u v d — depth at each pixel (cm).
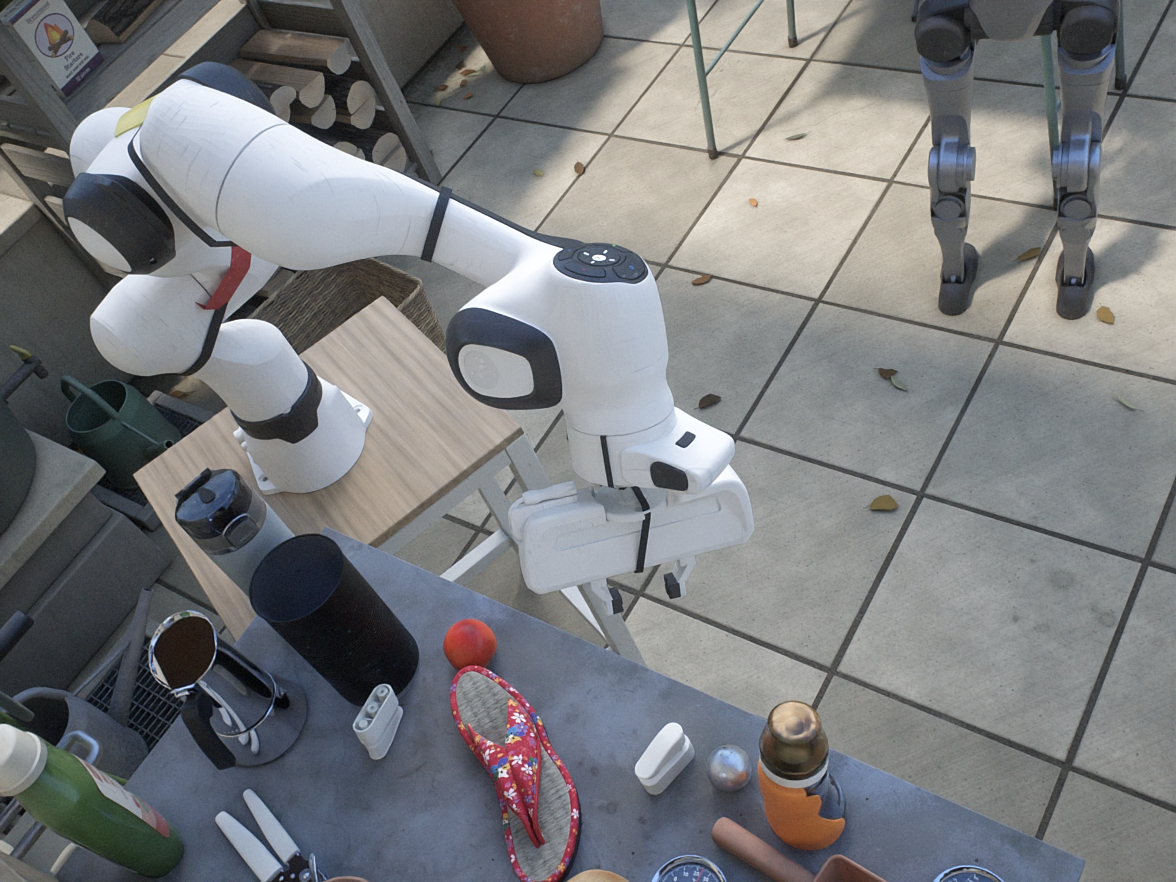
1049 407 226.1
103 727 209.7
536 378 87.4
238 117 93.8
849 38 315.3
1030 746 187.6
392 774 120.2
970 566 209.9
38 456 243.2
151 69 295.0
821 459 233.1
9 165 260.3
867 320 252.2
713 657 212.7
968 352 239.6
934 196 225.4
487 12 321.0
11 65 219.0
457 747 120.1
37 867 152.8
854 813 105.1
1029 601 202.8
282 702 124.1
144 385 306.1
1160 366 224.9
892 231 266.5
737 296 267.3
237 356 140.1
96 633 251.9
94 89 241.6
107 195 99.1
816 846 102.4
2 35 216.2
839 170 284.3
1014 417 226.8
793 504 228.4
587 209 301.2
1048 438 221.8
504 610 128.9
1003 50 294.9
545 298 86.0
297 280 278.9
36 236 276.2
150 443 270.8
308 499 157.6
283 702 124.2
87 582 246.4
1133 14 289.9
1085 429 220.9
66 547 242.3
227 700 117.6
